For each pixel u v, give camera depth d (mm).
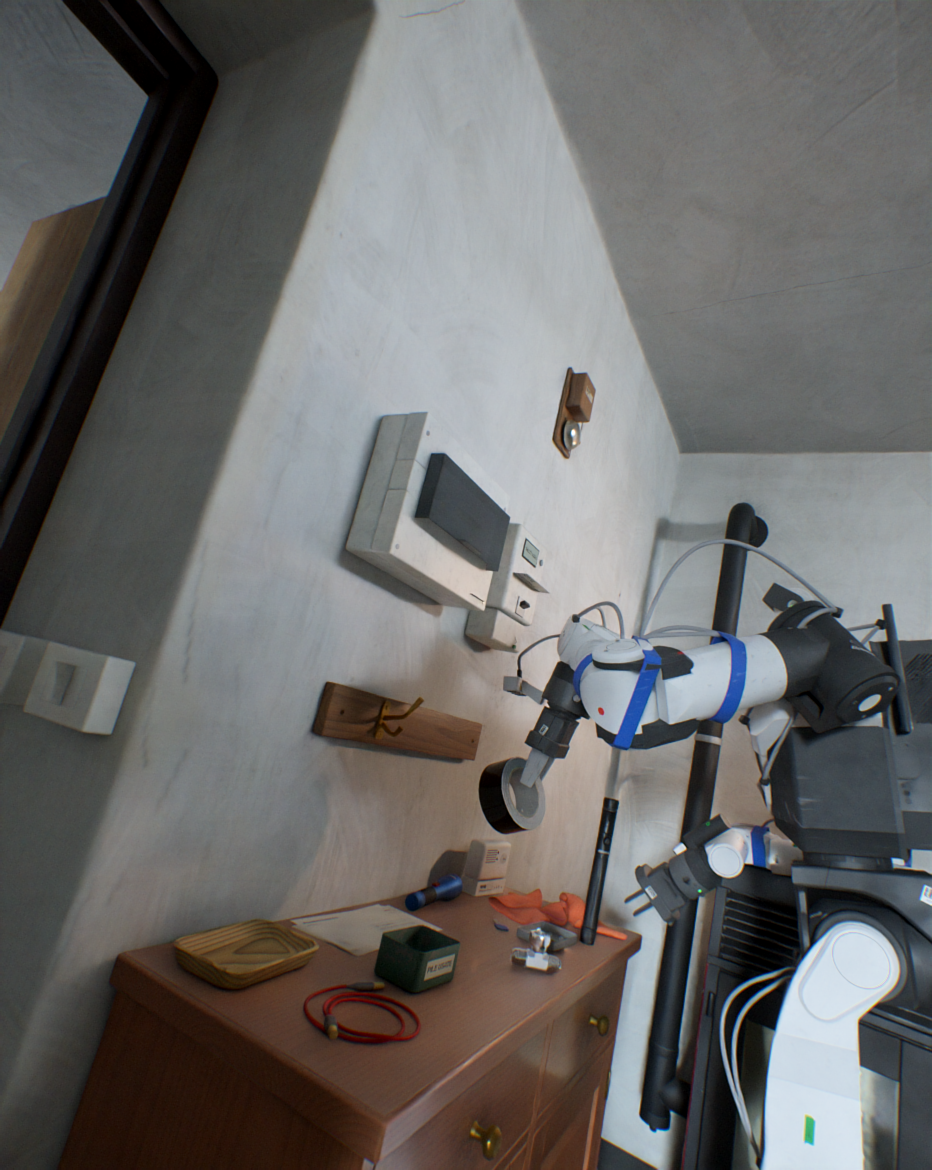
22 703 754
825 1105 853
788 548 2368
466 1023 686
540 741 1024
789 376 2036
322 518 879
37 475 863
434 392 1086
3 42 1532
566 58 1271
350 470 922
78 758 690
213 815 759
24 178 1971
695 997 2073
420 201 1003
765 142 1340
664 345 2040
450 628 1202
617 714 812
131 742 668
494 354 1248
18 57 1560
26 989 618
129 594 738
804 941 916
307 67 926
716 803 2218
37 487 864
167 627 696
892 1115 1506
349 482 922
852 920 885
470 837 1343
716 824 1302
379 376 957
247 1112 555
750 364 2023
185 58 995
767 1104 881
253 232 856
